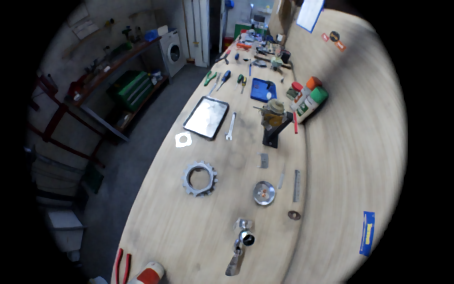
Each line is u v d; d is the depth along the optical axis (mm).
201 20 1345
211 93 549
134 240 250
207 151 409
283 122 322
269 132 438
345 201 166
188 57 2095
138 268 200
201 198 335
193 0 1045
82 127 1001
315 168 332
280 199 332
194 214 310
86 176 1014
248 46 870
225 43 2379
